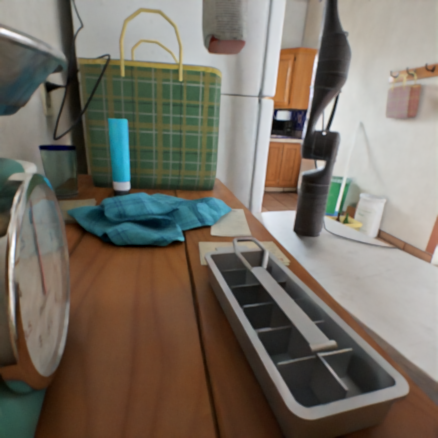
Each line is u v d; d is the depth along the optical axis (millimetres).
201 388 211
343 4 3615
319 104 794
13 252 133
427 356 446
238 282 325
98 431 178
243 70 993
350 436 183
